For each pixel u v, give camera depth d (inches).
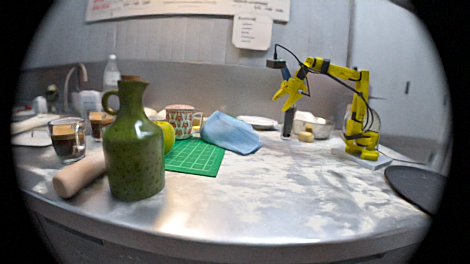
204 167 13.60
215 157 15.80
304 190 11.48
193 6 31.92
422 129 38.01
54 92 27.86
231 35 33.84
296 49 34.20
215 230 7.52
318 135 25.82
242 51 34.64
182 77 34.45
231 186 11.46
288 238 7.24
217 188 11.09
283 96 35.02
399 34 31.24
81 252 9.05
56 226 8.60
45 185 7.95
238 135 18.53
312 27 32.85
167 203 9.02
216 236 7.17
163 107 36.07
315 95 34.77
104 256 8.89
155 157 9.09
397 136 38.29
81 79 34.57
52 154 11.97
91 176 9.04
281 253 7.06
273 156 17.57
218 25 33.35
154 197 9.34
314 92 34.62
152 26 33.40
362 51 33.07
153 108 36.15
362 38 32.30
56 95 28.42
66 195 7.26
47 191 7.52
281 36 33.62
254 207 9.43
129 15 32.23
